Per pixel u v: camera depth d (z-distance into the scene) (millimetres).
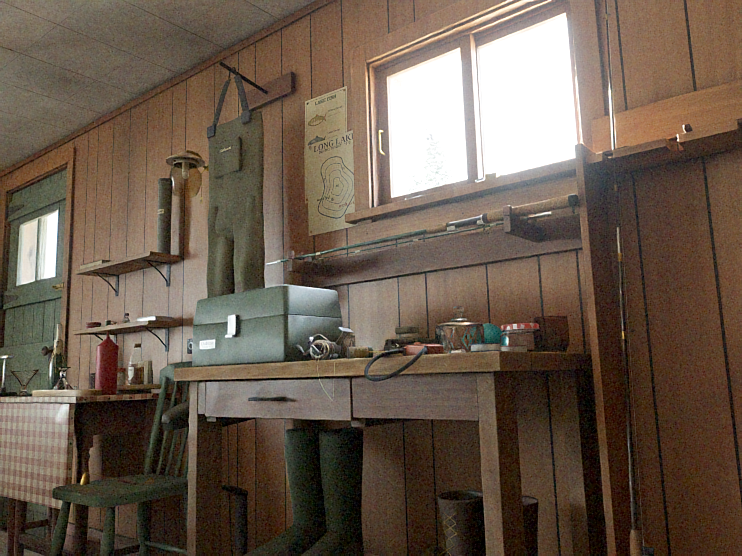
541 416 1603
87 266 2890
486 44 1917
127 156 3047
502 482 1133
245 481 2281
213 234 2216
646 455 1437
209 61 2671
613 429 1387
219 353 1675
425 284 1870
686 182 1442
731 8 1419
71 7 2289
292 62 2351
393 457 1880
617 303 1512
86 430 2326
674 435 1405
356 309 2030
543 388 1608
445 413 1216
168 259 2645
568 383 1468
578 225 1568
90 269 2849
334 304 1653
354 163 2080
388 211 1924
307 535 1736
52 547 2071
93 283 3132
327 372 1377
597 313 1396
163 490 2045
